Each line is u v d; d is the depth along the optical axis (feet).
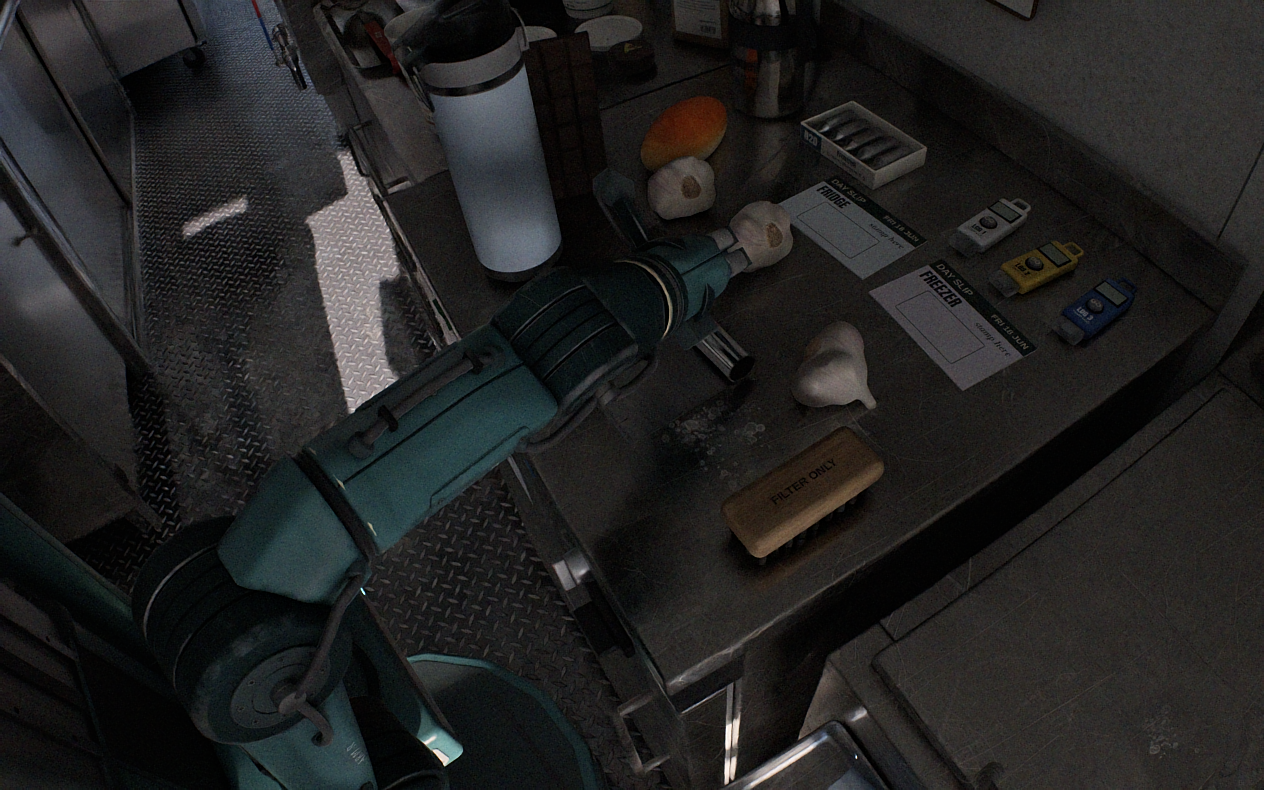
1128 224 2.215
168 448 5.888
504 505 5.313
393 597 4.934
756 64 2.625
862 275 2.245
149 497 5.593
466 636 4.730
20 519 1.741
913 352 2.058
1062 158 2.345
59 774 1.322
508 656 4.628
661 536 1.790
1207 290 2.038
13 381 4.029
